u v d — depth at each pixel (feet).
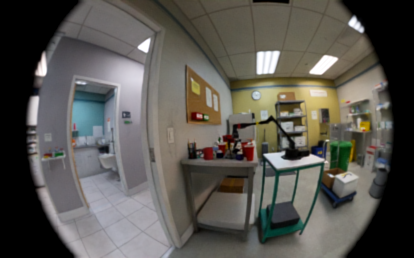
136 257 1.465
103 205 3.491
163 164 2.549
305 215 2.742
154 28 2.121
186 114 3.670
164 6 2.105
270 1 2.142
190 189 3.155
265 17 3.214
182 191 3.126
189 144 3.449
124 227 2.666
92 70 3.215
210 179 5.274
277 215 2.698
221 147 3.389
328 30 2.026
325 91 8.045
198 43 4.704
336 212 1.766
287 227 2.242
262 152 10.620
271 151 10.882
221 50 6.491
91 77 3.269
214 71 6.896
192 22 3.866
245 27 4.209
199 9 3.065
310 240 1.453
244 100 11.739
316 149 7.830
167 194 2.515
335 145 4.113
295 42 4.428
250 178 2.543
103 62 3.753
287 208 2.865
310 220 2.333
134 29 3.302
